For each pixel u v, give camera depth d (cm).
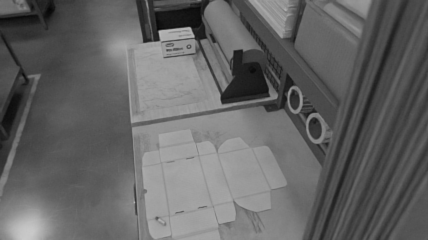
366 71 16.5
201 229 97.6
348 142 19.2
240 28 148.2
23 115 272.3
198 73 165.5
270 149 123.7
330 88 52.8
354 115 18.2
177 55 177.7
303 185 110.5
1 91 267.1
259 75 141.3
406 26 14.1
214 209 103.0
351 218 20.0
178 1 214.9
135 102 146.9
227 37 146.0
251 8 81.0
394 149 15.4
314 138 94.6
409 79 13.5
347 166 20.4
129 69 168.7
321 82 55.4
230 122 135.9
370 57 16.1
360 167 17.8
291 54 63.0
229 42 142.9
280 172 114.6
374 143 16.4
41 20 389.9
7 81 278.5
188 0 216.2
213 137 129.0
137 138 128.7
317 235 25.8
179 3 212.5
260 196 106.8
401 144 15.0
